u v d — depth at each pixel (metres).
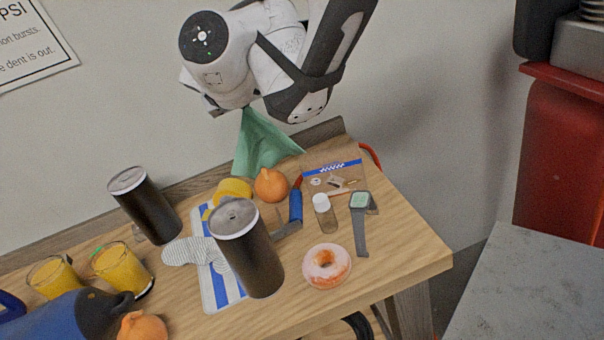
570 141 0.794
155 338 0.585
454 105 1.086
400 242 0.661
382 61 0.936
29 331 0.600
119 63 0.759
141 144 0.868
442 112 1.088
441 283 1.435
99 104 0.792
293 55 0.472
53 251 0.930
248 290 0.631
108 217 0.923
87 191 0.894
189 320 0.659
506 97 1.130
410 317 0.776
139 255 0.839
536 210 0.991
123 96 0.797
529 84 1.129
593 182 0.806
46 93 0.750
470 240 1.507
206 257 0.730
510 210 1.473
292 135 0.966
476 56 1.013
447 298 1.381
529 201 1.009
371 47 0.906
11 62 0.697
